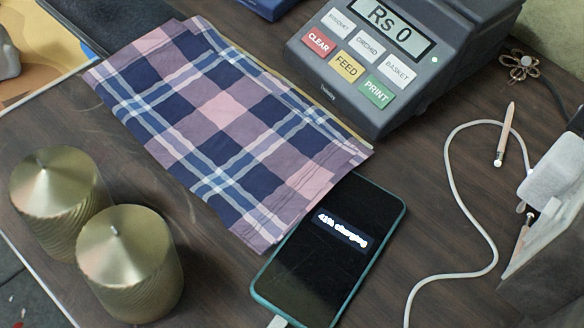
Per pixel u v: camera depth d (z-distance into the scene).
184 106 0.518
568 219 0.307
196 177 0.472
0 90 0.515
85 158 0.387
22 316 1.110
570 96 0.598
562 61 0.626
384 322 0.425
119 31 0.559
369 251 0.449
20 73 0.529
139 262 0.342
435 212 0.490
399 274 0.451
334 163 0.491
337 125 0.529
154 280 0.350
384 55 0.518
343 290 0.426
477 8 0.493
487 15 0.489
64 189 0.364
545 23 0.612
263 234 0.450
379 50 0.518
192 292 0.423
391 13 0.526
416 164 0.519
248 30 0.602
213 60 0.556
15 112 0.505
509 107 0.567
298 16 0.624
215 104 0.524
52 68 0.537
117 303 0.361
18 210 0.360
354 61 0.523
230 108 0.523
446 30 0.498
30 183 0.361
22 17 0.576
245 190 0.471
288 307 0.414
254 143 0.502
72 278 0.418
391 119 0.503
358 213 0.469
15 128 0.494
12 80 0.523
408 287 0.445
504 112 0.571
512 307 0.443
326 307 0.417
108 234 0.342
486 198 0.504
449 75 0.531
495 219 0.492
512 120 0.566
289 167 0.490
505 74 0.606
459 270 0.458
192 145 0.493
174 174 0.472
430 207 0.492
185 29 0.557
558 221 0.331
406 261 0.458
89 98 0.524
